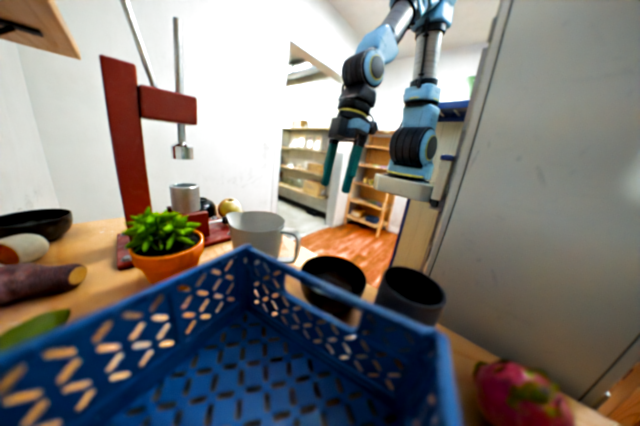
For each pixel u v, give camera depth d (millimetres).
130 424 142
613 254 181
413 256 1069
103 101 855
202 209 593
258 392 180
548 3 196
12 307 226
